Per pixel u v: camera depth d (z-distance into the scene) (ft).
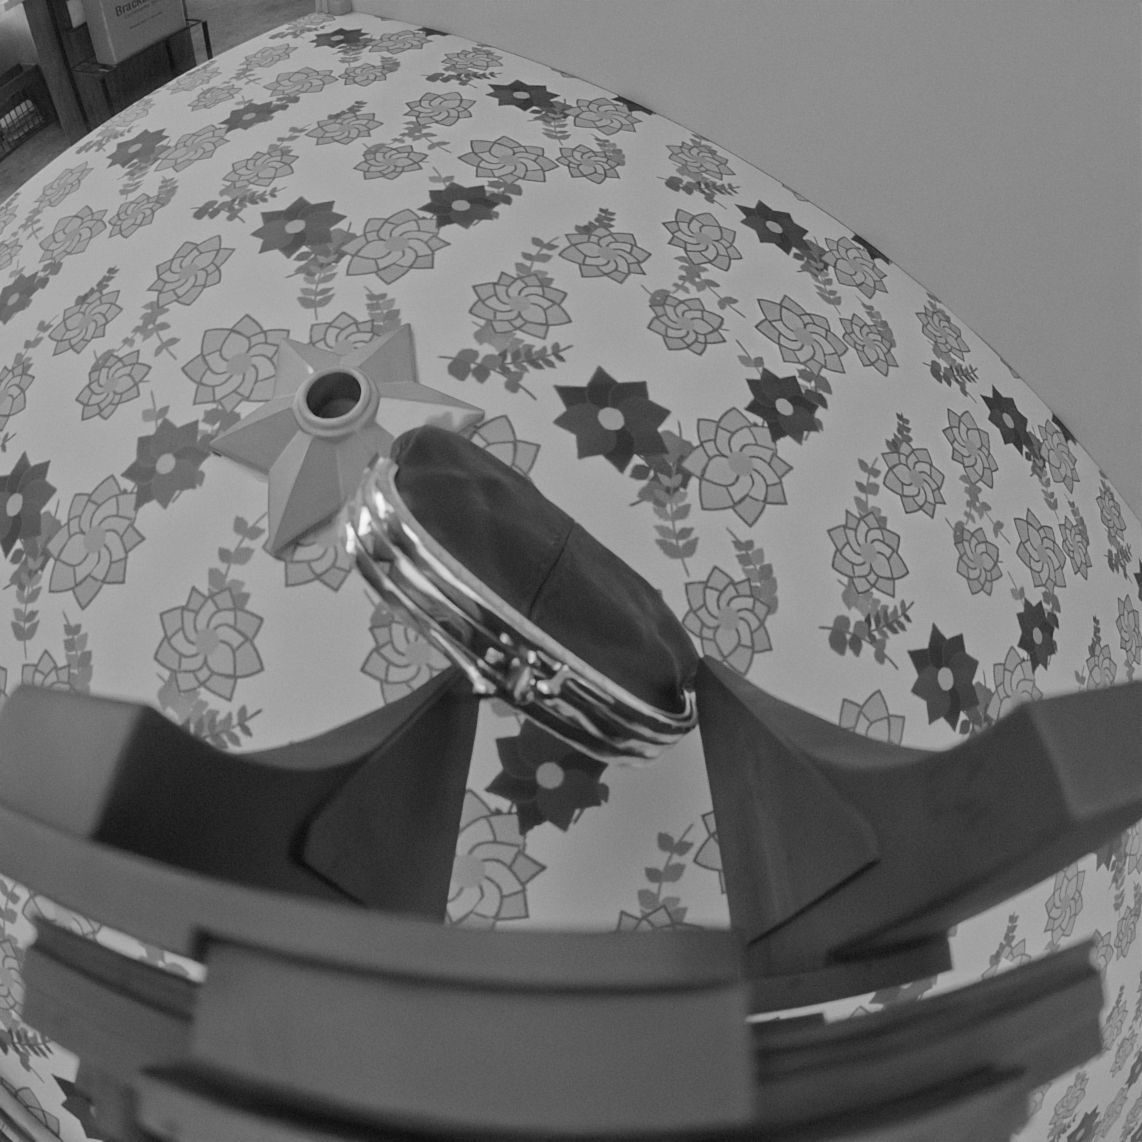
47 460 0.733
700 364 1.004
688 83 1.152
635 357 0.981
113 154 0.962
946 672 0.916
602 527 0.874
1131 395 1.009
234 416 0.821
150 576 0.726
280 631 0.745
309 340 0.883
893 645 0.909
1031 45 0.574
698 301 1.054
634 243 1.076
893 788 0.172
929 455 1.059
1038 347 1.138
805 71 0.962
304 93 1.109
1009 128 0.769
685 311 1.039
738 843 0.348
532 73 1.263
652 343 0.998
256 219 0.948
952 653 0.930
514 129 1.150
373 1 1.258
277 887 0.167
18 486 0.709
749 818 0.327
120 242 0.883
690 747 0.799
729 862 0.367
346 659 0.752
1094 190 0.729
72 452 0.748
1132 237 0.734
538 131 1.161
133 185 0.936
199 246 0.908
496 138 1.128
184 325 0.852
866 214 1.196
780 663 0.861
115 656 0.681
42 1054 0.431
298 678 0.731
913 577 0.959
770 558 0.911
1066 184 0.772
